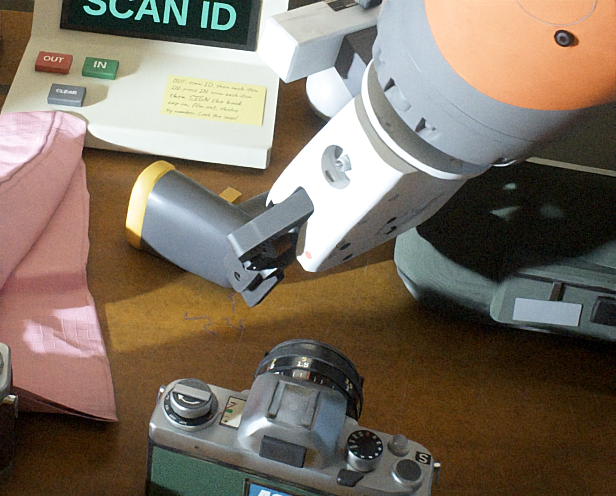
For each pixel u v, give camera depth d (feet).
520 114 1.313
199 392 1.678
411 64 1.375
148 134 2.600
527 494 1.895
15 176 2.337
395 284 2.340
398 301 2.294
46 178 2.400
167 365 2.070
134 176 2.580
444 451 1.959
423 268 2.191
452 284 2.195
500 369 2.152
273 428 1.603
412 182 1.547
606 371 2.177
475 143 1.392
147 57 2.814
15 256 2.165
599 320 2.098
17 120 2.591
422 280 2.222
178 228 2.232
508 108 1.309
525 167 2.034
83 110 2.637
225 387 2.037
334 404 1.675
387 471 1.635
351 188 1.560
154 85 2.732
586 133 2.508
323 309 2.249
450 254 2.146
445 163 1.531
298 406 1.633
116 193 2.516
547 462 1.961
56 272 2.178
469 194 2.081
